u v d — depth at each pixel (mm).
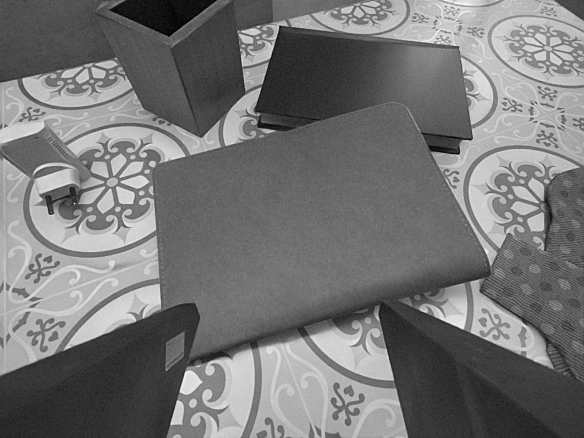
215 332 216
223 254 239
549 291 252
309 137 277
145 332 90
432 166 253
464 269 219
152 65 269
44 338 232
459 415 65
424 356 83
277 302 220
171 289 231
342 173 258
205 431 207
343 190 252
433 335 81
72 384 62
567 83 382
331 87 330
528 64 398
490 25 437
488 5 461
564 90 376
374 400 218
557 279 256
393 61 353
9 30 413
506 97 368
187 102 285
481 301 253
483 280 261
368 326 242
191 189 265
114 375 75
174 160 279
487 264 220
